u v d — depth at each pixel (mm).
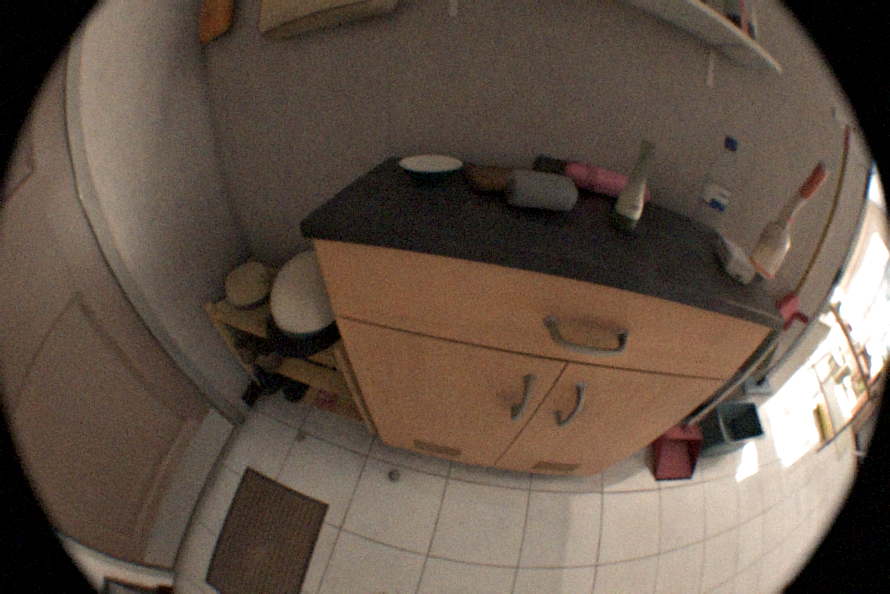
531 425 562
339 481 816
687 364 343
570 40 330
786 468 468
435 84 453
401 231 306
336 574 551
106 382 333
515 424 571
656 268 280
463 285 348
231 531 567
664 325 309
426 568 604
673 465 786
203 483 655
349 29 384
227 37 370
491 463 803
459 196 389
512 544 664
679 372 358
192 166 553
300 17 290
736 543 350
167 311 569
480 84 437
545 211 368
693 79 277
